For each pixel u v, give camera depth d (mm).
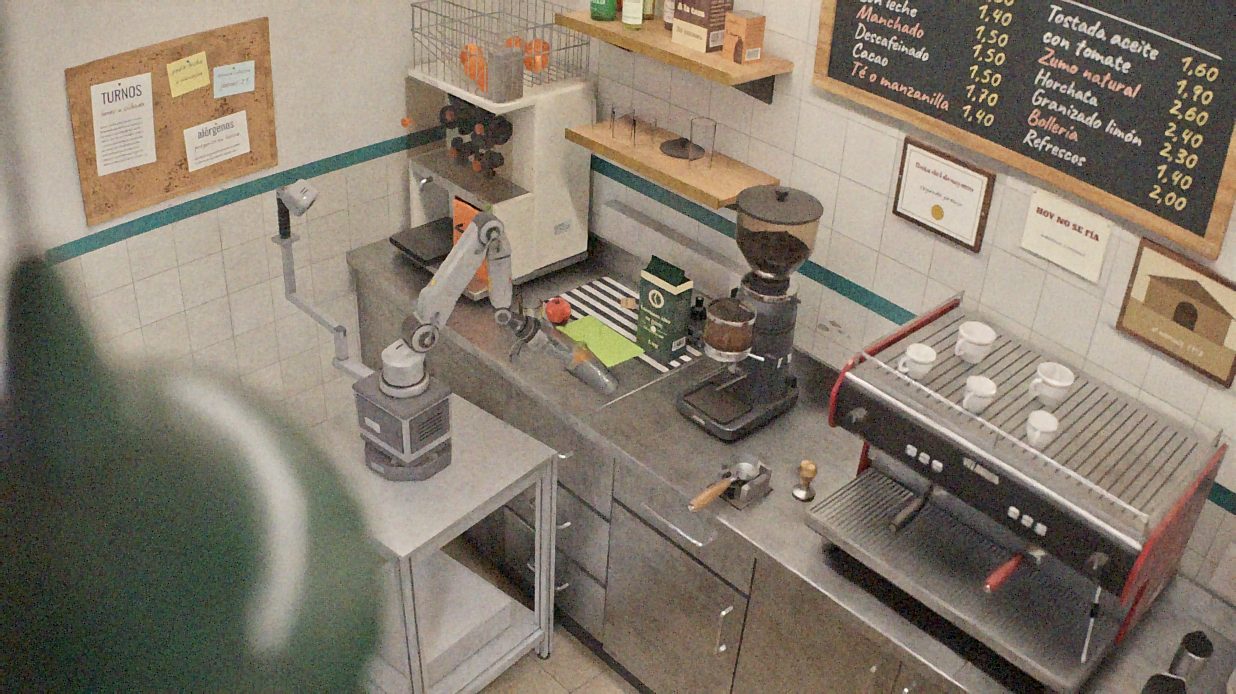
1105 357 2264
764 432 2789
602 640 3166
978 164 2351
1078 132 2104
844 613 2292
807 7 2546
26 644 347
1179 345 2091
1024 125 2199
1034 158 2210
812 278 2857
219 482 409
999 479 1985
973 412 2107
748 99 2803
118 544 372
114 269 2910
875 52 2424
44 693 345
